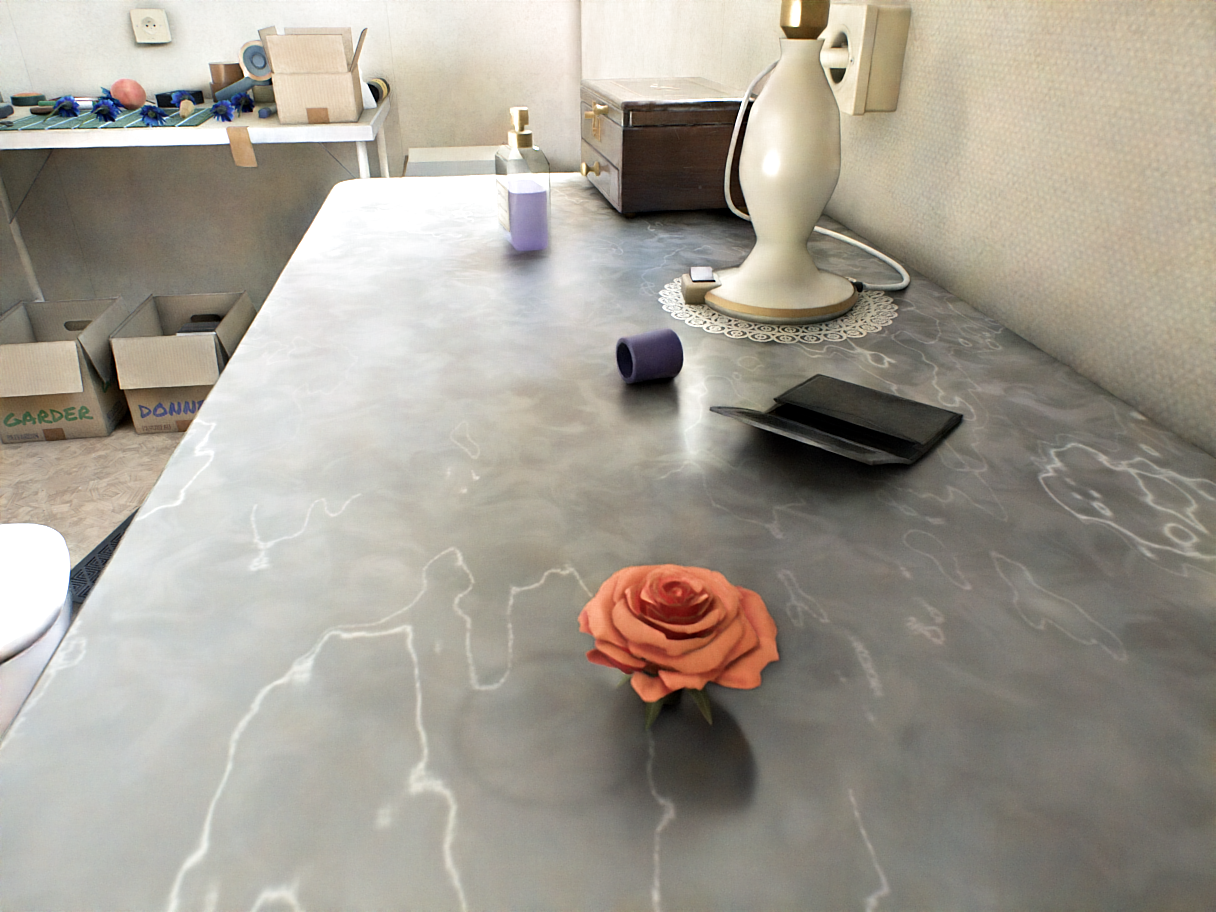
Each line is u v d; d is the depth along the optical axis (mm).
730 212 831
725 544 340
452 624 297
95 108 2017
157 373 2176
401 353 514
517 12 2500
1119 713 261
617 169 798
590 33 2362
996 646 288
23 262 2551
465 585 316
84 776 240
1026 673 276
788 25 507
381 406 450
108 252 2643
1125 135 468
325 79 1994
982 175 601
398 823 227
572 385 473
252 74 2284
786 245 564
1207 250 421
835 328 552
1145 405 468
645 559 331
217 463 396
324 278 644
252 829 225
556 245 726
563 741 251
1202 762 245
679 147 782
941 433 419
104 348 2243
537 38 2541
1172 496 372
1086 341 510
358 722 258
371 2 2431
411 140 2623
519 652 285
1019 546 339
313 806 231
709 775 241
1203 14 413
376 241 736
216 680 273
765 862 217
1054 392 466
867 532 347
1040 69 532
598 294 612
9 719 1040
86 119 1966
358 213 825
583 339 535
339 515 358
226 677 274
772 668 278
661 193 799
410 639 290
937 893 210
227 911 205
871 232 776
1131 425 432
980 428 428
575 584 317
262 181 2614
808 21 502
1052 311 538
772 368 495
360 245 725
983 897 209
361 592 313
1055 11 515
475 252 706
